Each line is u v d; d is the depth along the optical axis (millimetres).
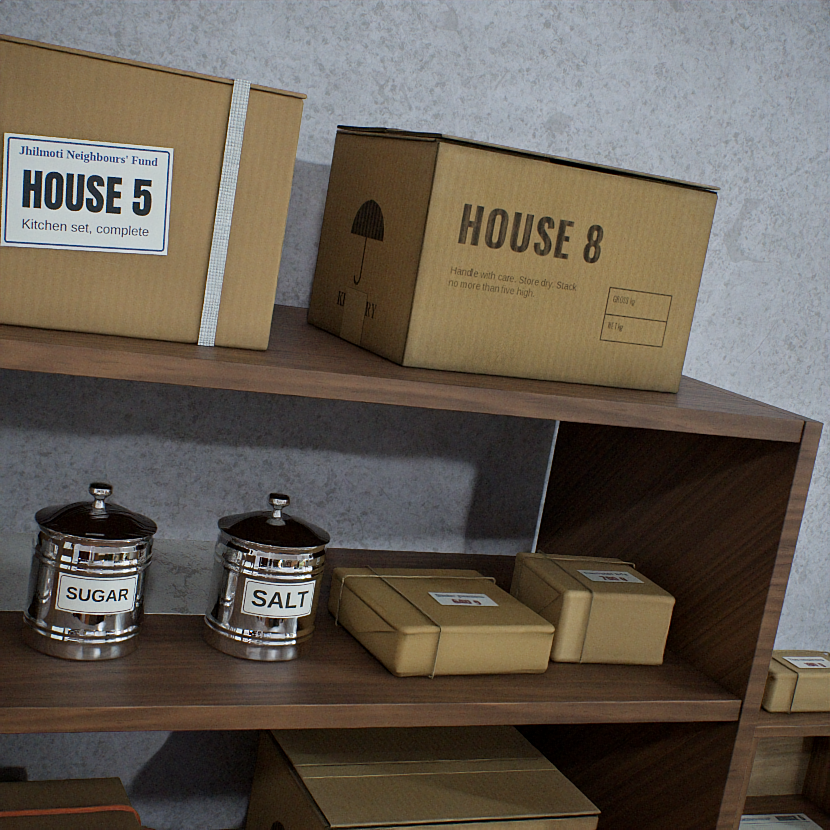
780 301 1728
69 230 977
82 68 956
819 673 1526
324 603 1335
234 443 1477
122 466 1433
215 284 1035
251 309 1054
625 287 1194
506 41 1495
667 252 1205
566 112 1545
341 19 1416
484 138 1512
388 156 1165
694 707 1238
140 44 1340
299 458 1512
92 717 1005
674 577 1377
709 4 1587
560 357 1180
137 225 998
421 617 1187
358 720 1098
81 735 1484
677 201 1197
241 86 1008
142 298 1014
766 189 1680
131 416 1424
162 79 982
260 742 1415
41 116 952
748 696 1258
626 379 1218
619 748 1443
